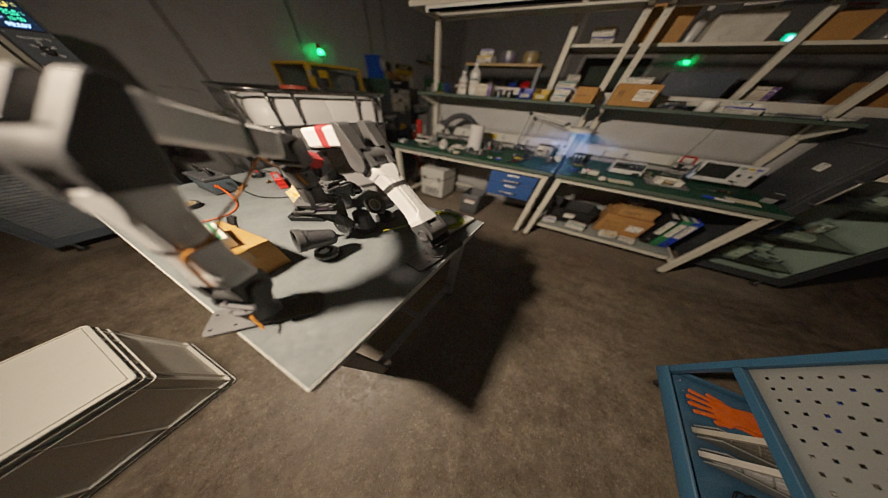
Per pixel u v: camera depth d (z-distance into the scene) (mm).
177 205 236
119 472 662
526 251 1729
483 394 888
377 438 759
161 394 659
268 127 1263
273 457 706
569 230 1796
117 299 1158
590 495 677
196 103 2123
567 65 4317
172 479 656
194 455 700
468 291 1345
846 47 1052
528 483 691
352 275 516
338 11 2660
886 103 1087
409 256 586
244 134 297
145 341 801
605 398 902
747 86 1201
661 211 1655
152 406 653
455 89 1871
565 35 4031
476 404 859
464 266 1537
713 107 1147
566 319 1215
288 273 509
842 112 1070
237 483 657
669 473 728
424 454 732
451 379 928
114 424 591
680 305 1349
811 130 1145
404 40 3586
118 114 177
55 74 156
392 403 846
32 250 1425
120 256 1425
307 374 336
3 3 899
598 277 1521
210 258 280
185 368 770
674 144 1481
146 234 226
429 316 1181
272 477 671
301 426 774
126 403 591
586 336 1134
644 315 1269
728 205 1090
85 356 606
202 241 268
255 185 917
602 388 933
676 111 1183
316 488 658
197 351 954
